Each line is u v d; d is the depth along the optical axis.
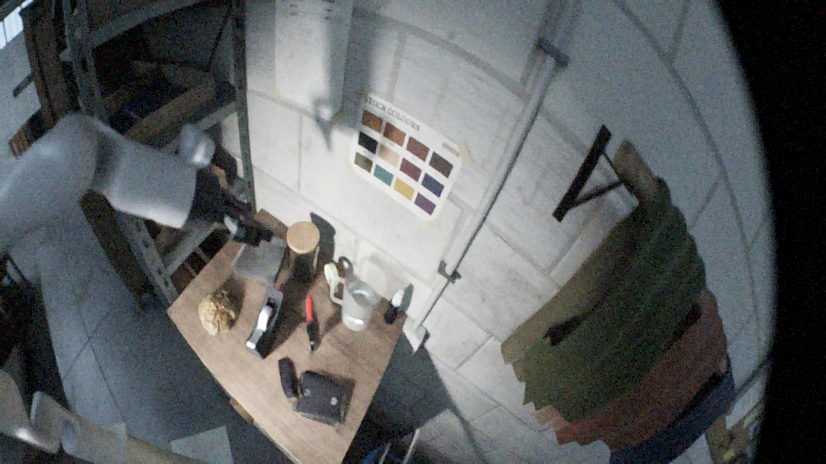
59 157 0.104
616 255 0.228
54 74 0.404
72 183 0.125
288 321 0.689
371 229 0.662
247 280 0.730
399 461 1.263
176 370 1.432
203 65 0.633
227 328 0.632
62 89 0.486
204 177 0.285
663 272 0.138
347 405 0.601
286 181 0.743
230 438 1.314
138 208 0.217
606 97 0.193
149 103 0.545
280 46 0.478
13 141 0.946
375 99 0.452
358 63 0.427
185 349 1.519
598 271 0.266
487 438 0.903
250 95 0.617
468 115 0.372
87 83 0.219
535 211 0.382
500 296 0.532
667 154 0.136
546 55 0.222
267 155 0.723
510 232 0.439
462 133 0.397
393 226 0.615
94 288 1.533
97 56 0.594
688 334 0.116
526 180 0.366
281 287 0.738
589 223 0.314
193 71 0.565
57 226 1.724
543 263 0.420
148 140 0.453
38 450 0.611
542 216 0.377
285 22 0.434
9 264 1.211
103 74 0.679
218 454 1.237
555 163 0.313
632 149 0.135
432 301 0.639
